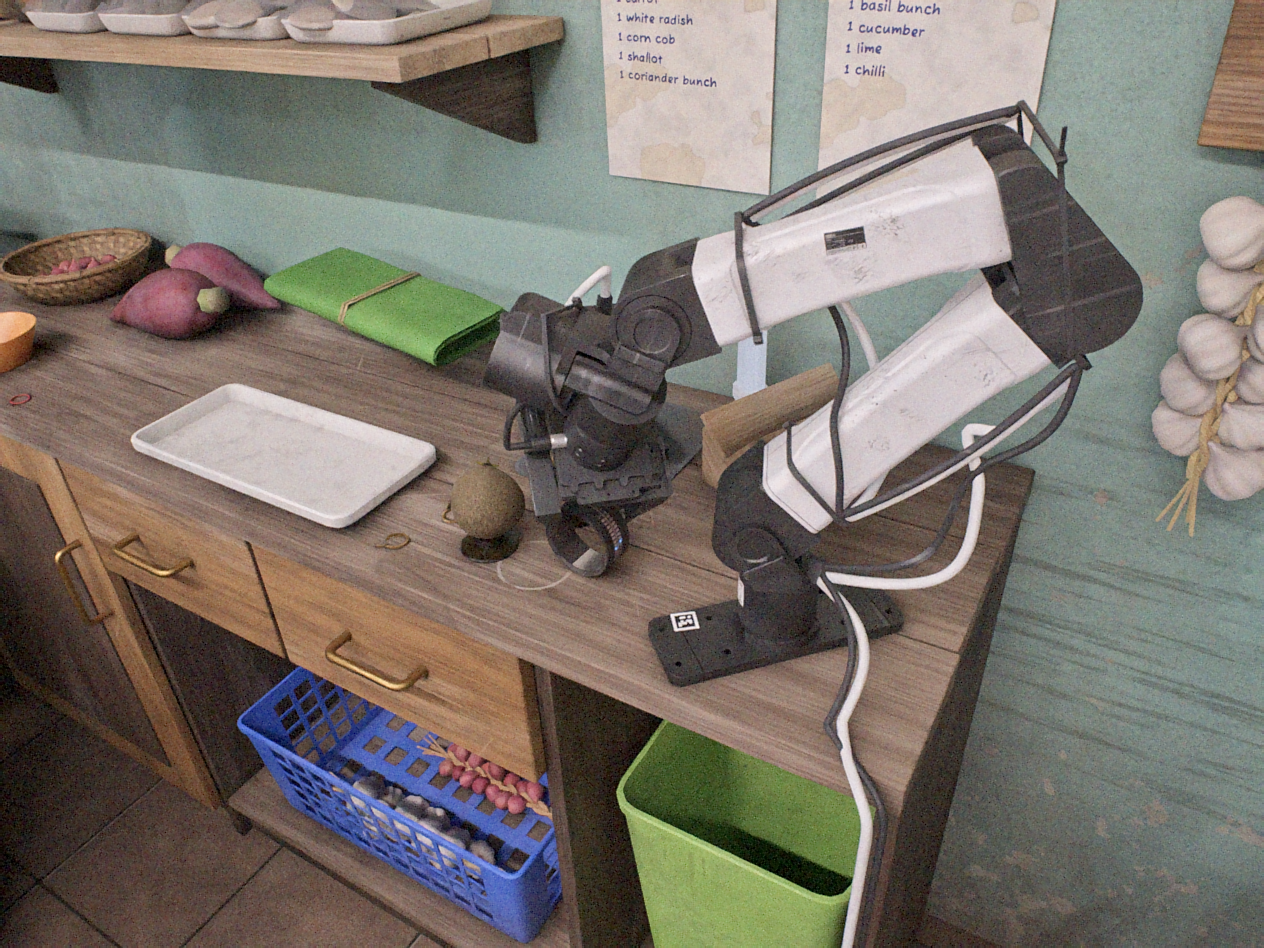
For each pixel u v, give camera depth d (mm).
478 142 1096
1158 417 779
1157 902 1132
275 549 907
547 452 740
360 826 1327
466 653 831
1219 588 897
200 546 1010
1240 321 711
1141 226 777
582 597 795
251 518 914
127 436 1062
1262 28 651
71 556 1234
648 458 732
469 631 797
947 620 753
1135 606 953
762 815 1282
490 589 809
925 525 861
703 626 744
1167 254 778
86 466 1048
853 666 664
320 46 850
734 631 738
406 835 1241
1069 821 1141
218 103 1297
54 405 1135
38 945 1379
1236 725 959
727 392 1089
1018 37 751
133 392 1155
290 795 1425
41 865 1496
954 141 590
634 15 913
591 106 994
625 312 581
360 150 1201
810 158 898
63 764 1672
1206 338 700
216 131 1329
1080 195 790
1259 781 976
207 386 1160
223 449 1022
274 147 1282
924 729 660
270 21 880
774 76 876
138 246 1520
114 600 1234
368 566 843
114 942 1383
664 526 876
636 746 1046
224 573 1011
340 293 1107
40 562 1307
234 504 936
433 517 903
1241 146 693
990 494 898
